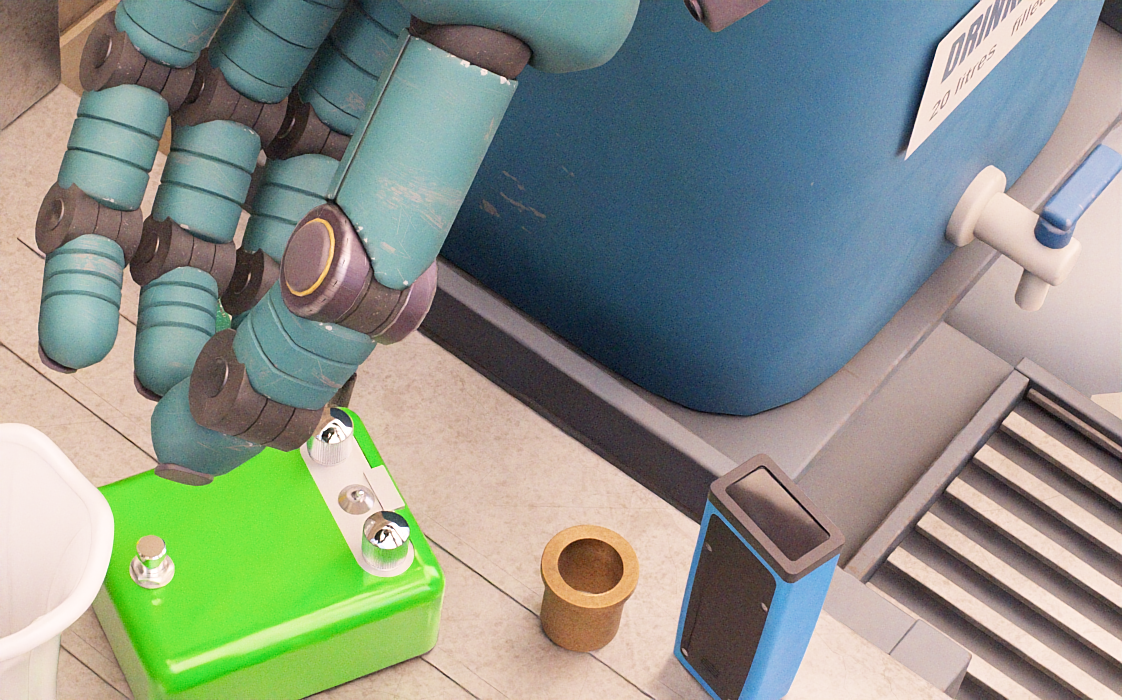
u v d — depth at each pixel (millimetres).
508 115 1196
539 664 1105
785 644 1054
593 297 1240
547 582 1081
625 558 1091
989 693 1488
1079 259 1770
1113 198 1784
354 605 1052
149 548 1036
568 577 1115
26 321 1179
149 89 895
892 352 1294
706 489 1211
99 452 1143
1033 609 1514
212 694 1043
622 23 825
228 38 908
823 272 1191
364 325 833
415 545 1070
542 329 1281
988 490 1569
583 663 1107
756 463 1034
